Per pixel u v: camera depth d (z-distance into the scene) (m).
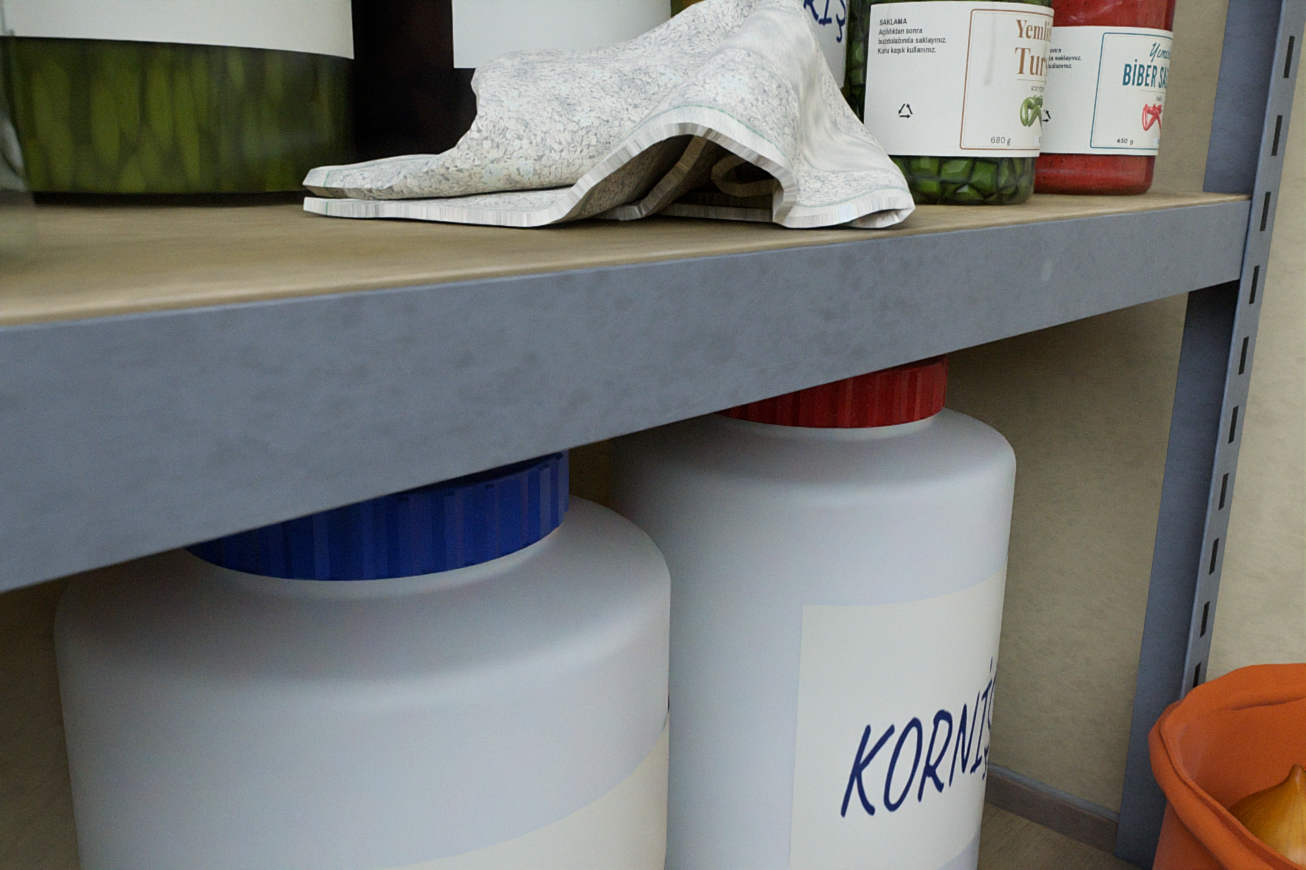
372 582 0.371
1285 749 0.629
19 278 0.206
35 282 0.201
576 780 0.377
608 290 0.260
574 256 0.260
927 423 0.602
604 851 0.394
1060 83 0.554
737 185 0.365
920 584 0.554
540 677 0.358
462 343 0.232
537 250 0.271
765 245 0.304
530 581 0.393
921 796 0.587
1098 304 0.470
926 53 0.453
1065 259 0.439
